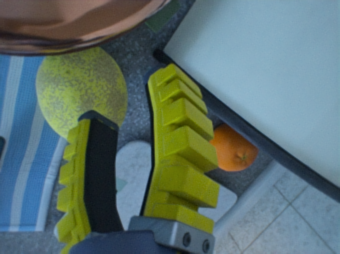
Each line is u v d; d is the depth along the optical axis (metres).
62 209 0.148
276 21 0.237
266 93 0.243
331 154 0.244
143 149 0.358
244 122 0.248
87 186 0.144
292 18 0.232
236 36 0.253
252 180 0.493
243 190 0.499
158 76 0.143
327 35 0.224
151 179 0.120
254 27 0.246
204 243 0.110
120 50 0.304
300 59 0.232
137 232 0.102
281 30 0.235
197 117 0.130
